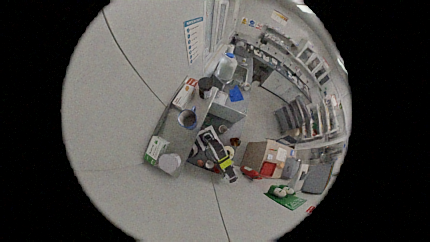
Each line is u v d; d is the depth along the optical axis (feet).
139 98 0.771
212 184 1.520
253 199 0.936
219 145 1.380
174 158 0.989
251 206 0.687
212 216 0.473
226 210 0.622
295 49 2.961
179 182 1.144
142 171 0.861
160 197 0.556
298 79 4.627
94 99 0.227
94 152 0.204
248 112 6.523
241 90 3.700
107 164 0.343
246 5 2.171
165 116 1.447
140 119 0.888
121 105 0.546
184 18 0.667
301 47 2.141
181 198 0.717
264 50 5.283
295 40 2.333
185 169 1.896
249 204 0.762
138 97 0.751
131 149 0.790
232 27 3.520
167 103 1.432
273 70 5.135
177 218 0.324
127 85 0.548
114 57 0.283
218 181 1.794
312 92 4.110
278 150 3.186
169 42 0.777
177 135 1.356
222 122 3.144
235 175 1.523
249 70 4.281
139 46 0.456
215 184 1.558
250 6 2.112
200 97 1.620
